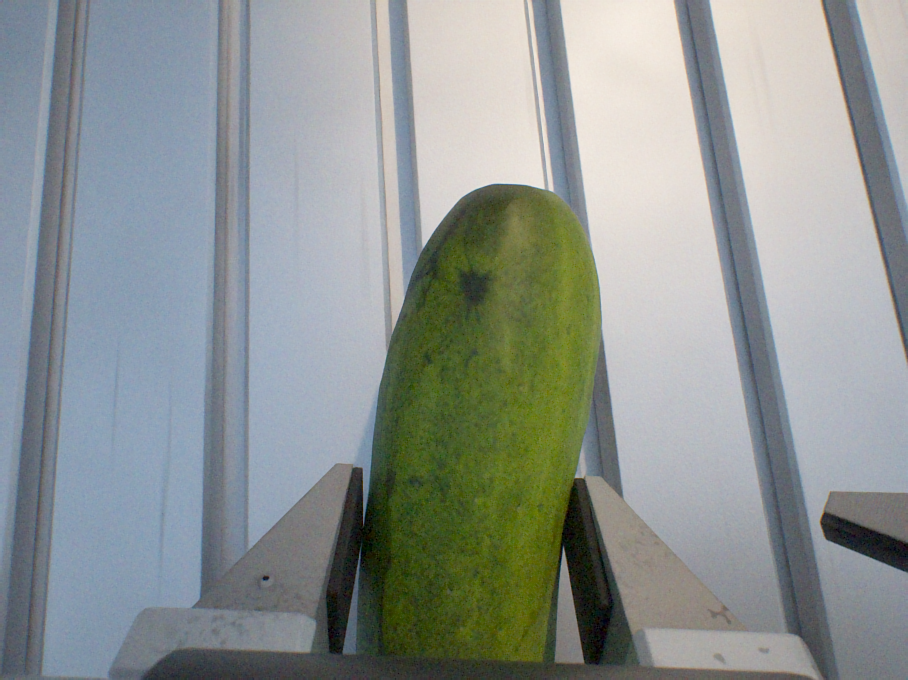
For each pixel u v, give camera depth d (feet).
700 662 0.308
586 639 0.401
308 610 0.337
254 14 0.652
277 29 0.649
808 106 0.655
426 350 0.437
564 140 0.666
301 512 0.407
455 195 0.615
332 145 0.622
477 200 0.471
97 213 0.595
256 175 0.611
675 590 0.366
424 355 0.436
